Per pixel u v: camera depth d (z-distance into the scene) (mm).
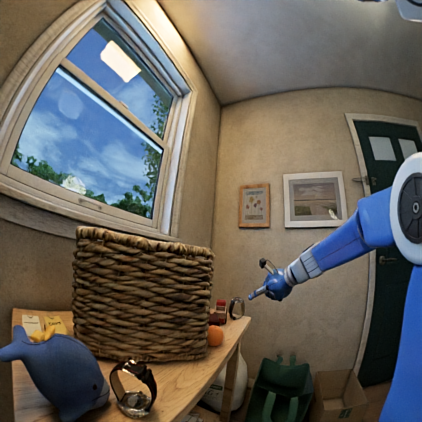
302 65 1030
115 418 105
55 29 192
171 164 989
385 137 803
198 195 1191
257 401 599
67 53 344
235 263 1233
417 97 494
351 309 749
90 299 246
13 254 205
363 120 922
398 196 92
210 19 816
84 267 249
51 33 185
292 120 1255
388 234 115
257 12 715
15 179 247
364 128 914
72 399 73
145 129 809
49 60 261
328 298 856
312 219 1021
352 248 203
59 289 340
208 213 1334
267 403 474
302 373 693
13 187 214
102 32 820
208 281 373
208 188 1345
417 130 558
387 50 426
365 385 458
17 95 166
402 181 86
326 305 850
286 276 424
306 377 673
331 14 505
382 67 601
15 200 218
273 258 1108
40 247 299
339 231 230
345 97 1031
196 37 964
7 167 211
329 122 1085
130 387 184
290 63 1051
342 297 807
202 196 1247
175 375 252
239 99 1556
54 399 54
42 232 309
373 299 670
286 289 426
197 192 1178
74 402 73
